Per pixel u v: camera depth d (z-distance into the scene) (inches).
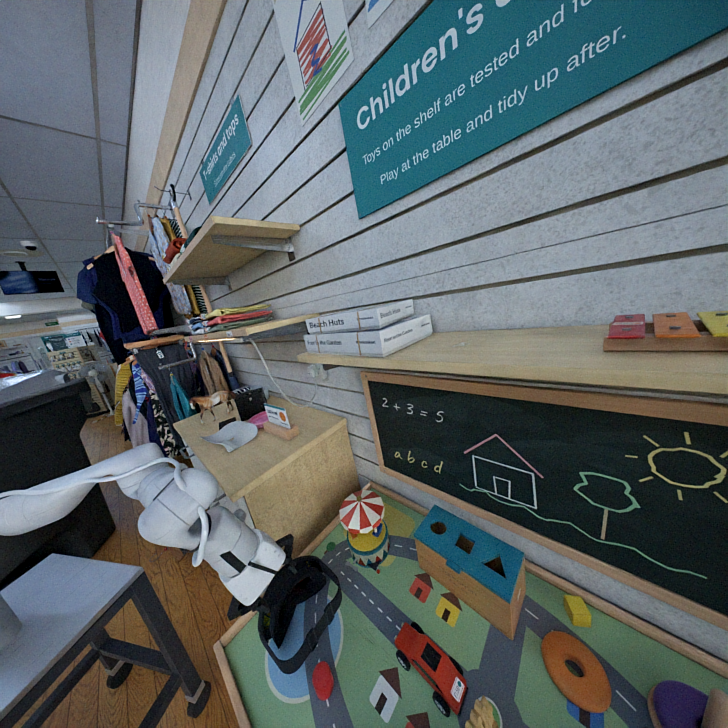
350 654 19.78
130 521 66.70
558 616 19.60
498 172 16.39
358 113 21.44
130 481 21.15
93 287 69.96
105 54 49.72
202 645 37.48
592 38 12.15
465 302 20.36
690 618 16.57
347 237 27.36
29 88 53.12
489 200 17.18
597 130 13.08
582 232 14.58
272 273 40.24
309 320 23.22
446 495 27.47
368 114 20.87
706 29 10.20
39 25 43.45
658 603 17.54
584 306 15.49
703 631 16.31
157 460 21.33
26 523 19.76
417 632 19.37
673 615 17.15
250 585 18.09
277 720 17.26
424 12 16.29
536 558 22.95
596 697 15.24
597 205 13.87
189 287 59.57
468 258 19.21
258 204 36.28
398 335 18.48
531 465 20.30
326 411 40.84
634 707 15.11
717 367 7.96
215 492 15.68
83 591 25.25
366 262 26.04
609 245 14.01
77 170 79.44
